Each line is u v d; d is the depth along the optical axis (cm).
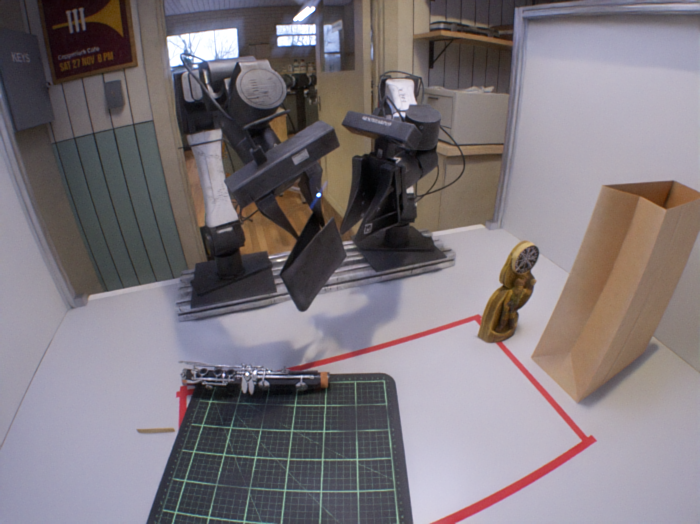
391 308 75.8
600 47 59.8
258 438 47.7
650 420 44.5
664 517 30.8
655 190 46.2
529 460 42.7
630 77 55.6
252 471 42.8
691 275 51.9
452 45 159.1
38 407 47.8
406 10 142.8
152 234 154.6
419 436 48.3
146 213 148.7
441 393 55.3
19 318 53.7
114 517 34.3
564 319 51.4
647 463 38.2
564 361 53.7
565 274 85.6
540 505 36.5
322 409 52.8
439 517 37.0
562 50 70.0
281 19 606.3
